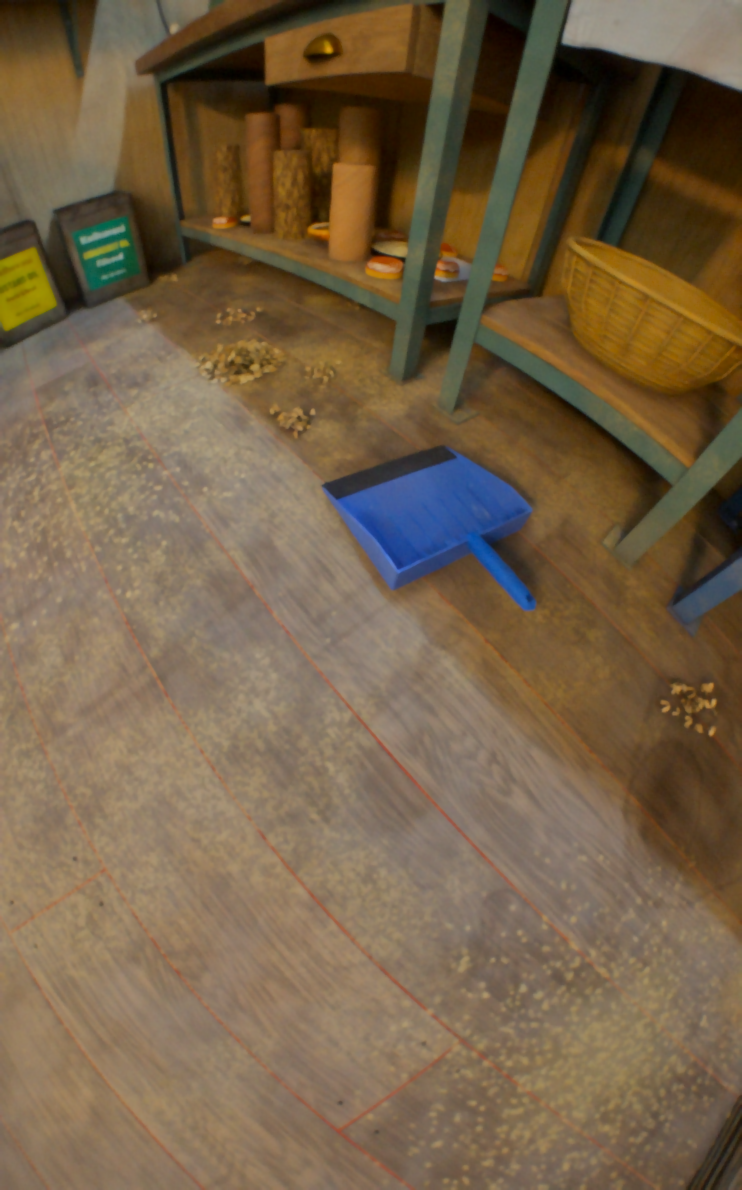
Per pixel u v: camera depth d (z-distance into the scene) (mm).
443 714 450
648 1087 222
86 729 394
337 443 644
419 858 372
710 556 627
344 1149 196
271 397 696
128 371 728
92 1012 241
